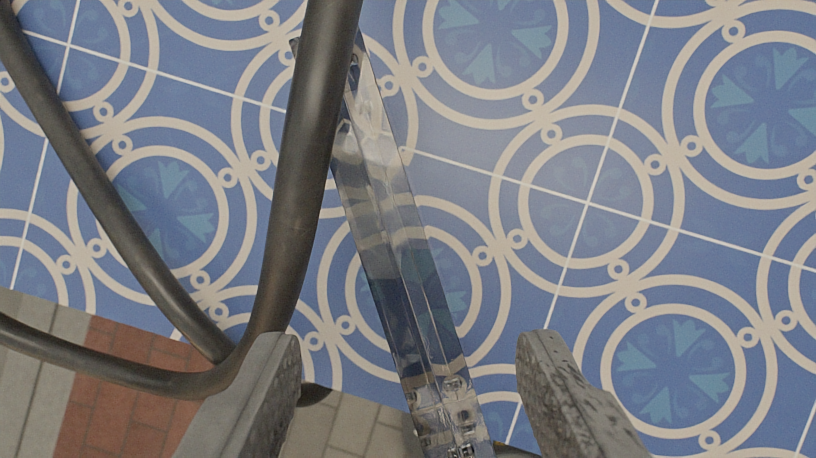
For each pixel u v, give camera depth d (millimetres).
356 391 281
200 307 282
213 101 272
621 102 261
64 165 257
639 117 262
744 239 264
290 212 144
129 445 1104
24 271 285
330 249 275
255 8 267
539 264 270
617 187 265
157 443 1101
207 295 281
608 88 261
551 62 262
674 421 273
